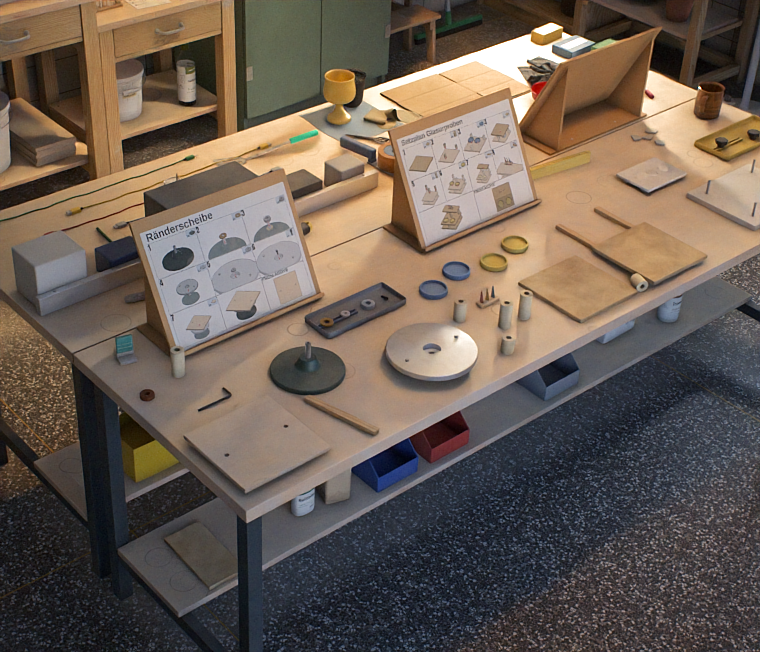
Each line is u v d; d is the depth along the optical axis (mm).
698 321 4535
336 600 3727
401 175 3643
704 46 6656
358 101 4384
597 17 6811
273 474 2905
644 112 4445
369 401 3156
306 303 3475
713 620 3720
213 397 3149
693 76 6265
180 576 3508
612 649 3621
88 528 3712
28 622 3633
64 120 5664
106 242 3685
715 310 4592
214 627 3636
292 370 3211
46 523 3938
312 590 3755
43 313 3392
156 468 3816
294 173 3881
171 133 5938
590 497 4104
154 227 3219
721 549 3944
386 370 3256
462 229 3769
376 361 3285
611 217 3866
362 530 3953
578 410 4446
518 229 3815
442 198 3725
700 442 4335
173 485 4085
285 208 3430
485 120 3810
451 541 3929
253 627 3123
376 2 6026
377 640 3617
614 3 6490
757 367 4674
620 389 4546
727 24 6353
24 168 5227
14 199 5429
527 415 4095
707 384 4585
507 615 3705
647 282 3613
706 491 4145
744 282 5111
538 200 3915
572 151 4208
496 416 4086
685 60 6215
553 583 3808
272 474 2905
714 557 3916
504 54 4787
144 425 3092
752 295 5040
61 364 4556
